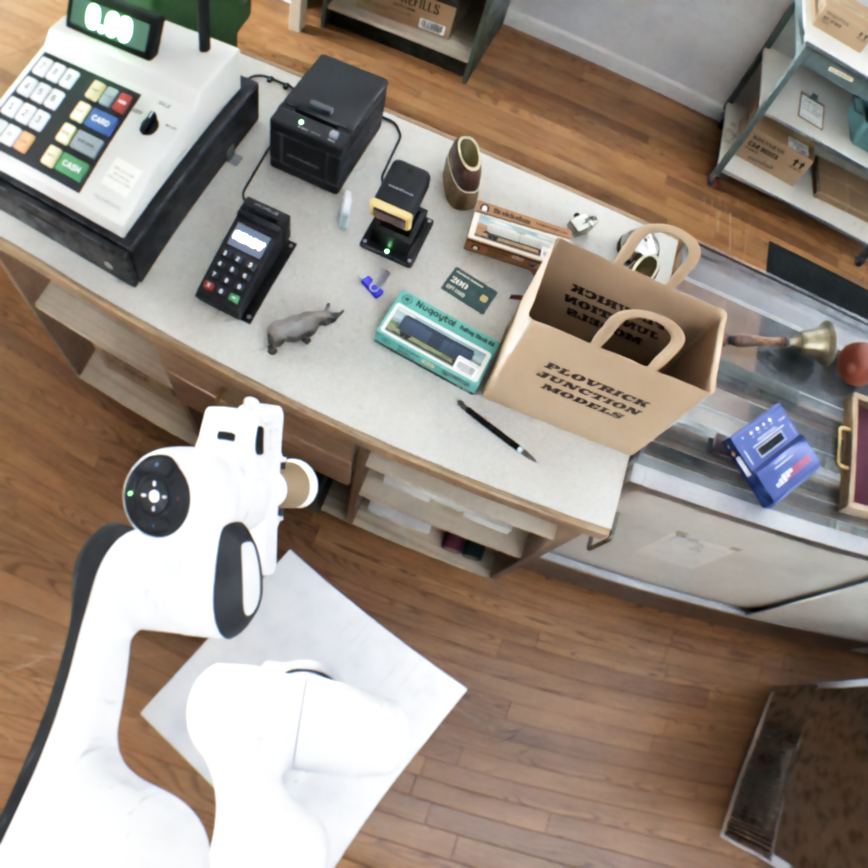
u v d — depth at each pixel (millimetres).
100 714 432
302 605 976
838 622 1544
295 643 936
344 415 1004
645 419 999
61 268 958
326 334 1065
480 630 1693
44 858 361
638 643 1787
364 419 1011
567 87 2951
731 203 2872
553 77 2960
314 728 584
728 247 2728
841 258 2917
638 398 957
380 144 1300
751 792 1501
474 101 2739
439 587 1730
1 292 1713
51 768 394
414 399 1054
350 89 1172
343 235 1170
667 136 2975
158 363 1318
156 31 964
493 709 1572
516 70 2914
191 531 476
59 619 1342
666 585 1608
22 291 1210
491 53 2929
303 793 808
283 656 917
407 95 2652
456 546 1657
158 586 479
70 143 913
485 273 1217
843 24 2195
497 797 1431
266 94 1283
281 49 2594
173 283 1020
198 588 479
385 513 1670
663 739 1630
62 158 901
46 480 1499
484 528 1457
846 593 1321
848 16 2179
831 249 2926
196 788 1256
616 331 1092
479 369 1071
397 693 941
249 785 518
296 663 900
